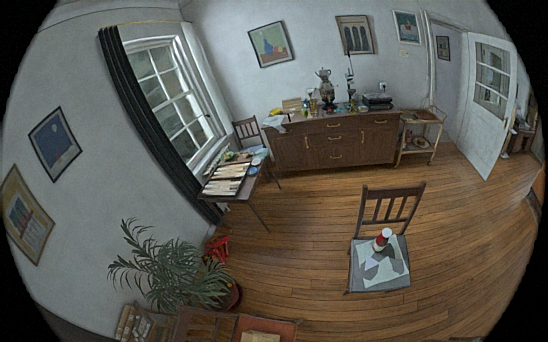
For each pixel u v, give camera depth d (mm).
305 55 1467
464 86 841
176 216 1359
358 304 797
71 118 399
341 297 902
